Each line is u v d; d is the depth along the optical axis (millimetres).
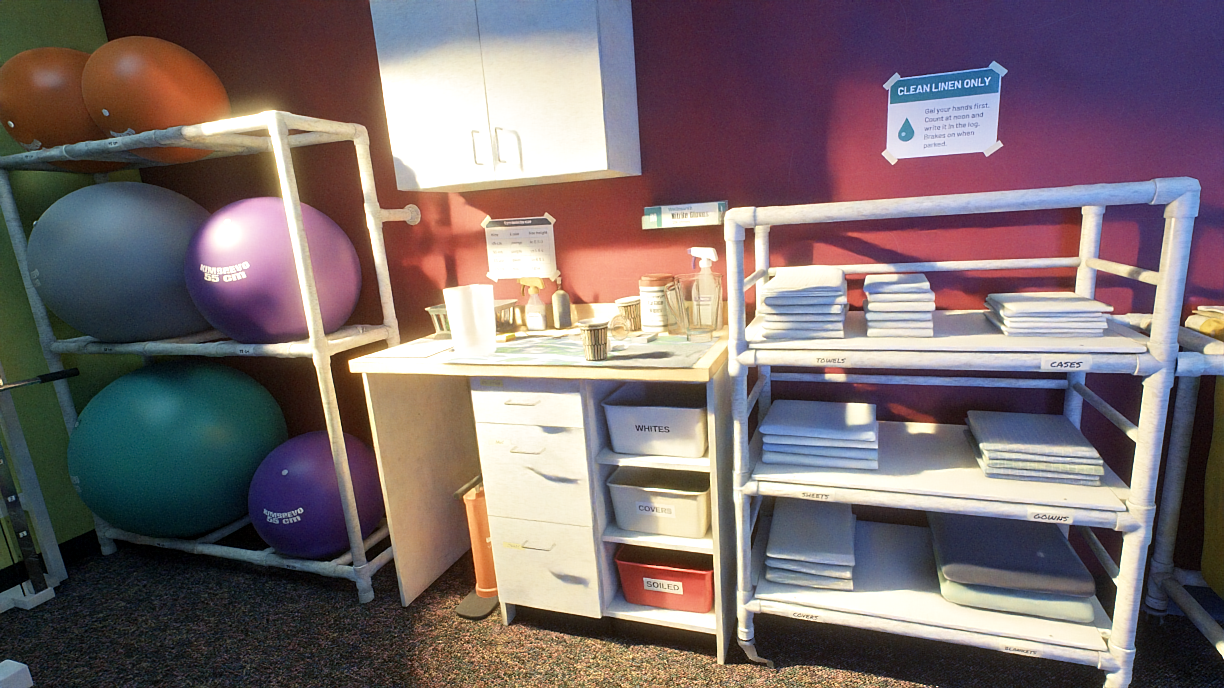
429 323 2472
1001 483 1454
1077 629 1455
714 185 1972
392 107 1929
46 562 2400
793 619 1912
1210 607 1789
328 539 2184
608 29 1739
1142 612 1838
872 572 1734
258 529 2173
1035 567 1486
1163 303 1201
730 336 1520
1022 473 1443
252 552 2315
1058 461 1416
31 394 2439
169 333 2321
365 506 2251
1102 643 1405
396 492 2055
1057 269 1718
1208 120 1536
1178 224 1160
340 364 2682
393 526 2043
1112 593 1868
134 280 2135
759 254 1902
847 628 1855
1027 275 1745
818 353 1455
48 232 2079
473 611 2034
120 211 2136
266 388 2869
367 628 2008
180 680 1824
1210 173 1559
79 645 2020
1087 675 1614
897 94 1743
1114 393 1744
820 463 1603
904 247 1832
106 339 2266
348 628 2015
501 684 1722
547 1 1690
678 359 1588
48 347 2394
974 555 1553
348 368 2672
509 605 1983
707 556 2078
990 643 1472
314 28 2321
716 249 2019
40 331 2395
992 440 1491
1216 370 1193
